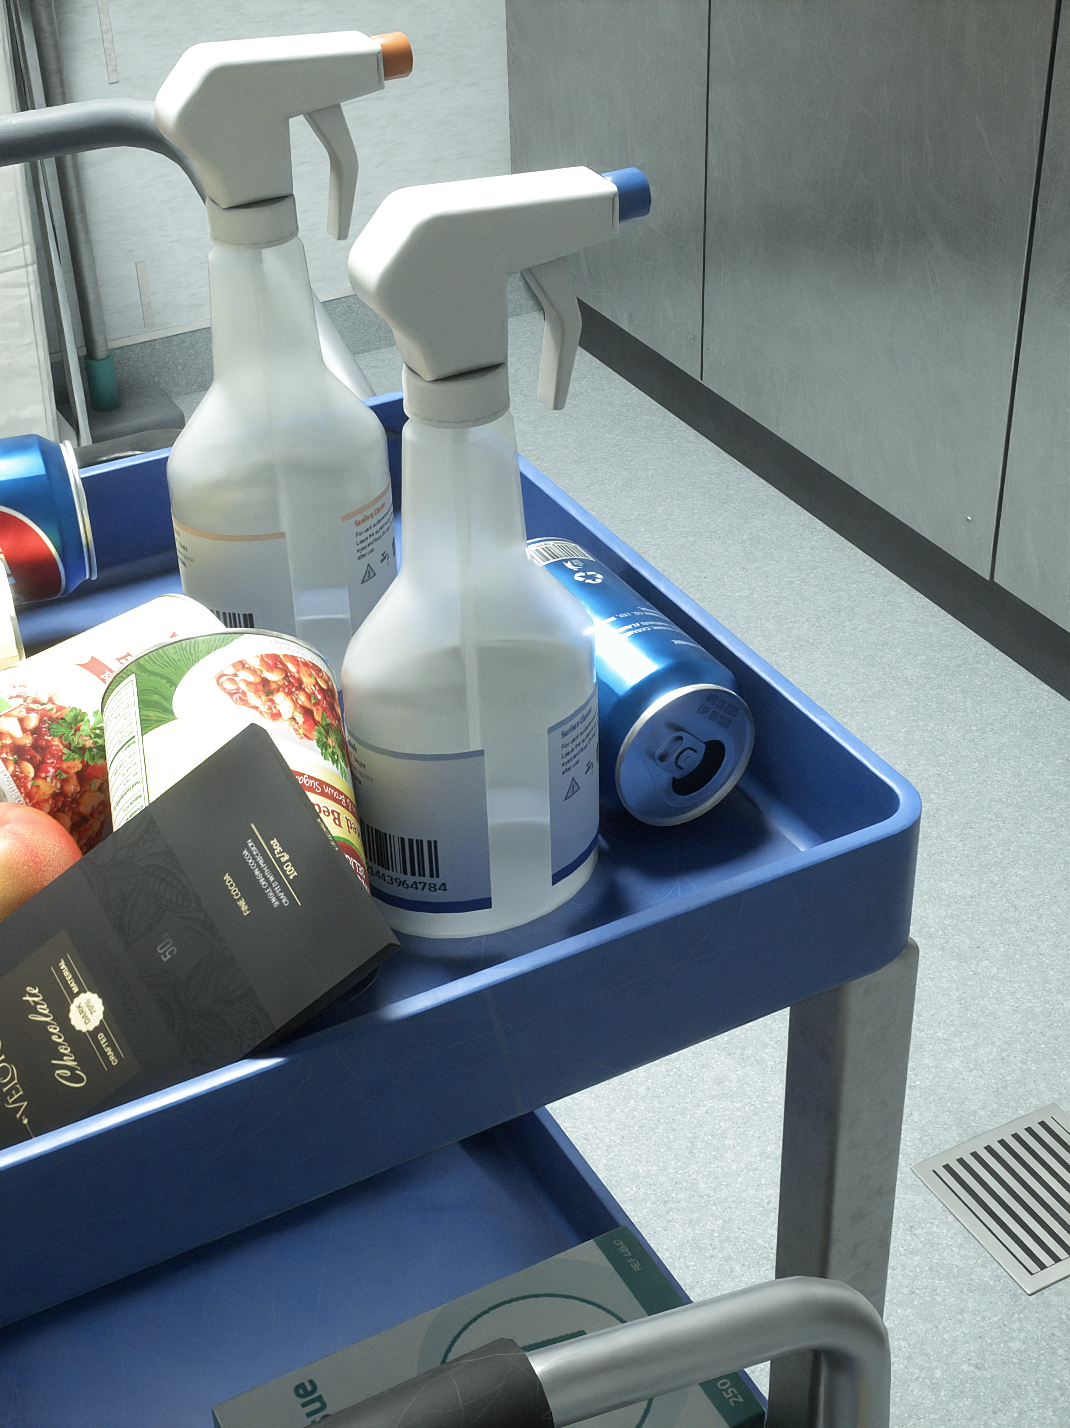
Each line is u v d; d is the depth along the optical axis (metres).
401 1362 0.876
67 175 2.796
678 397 3.011
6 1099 0.585
